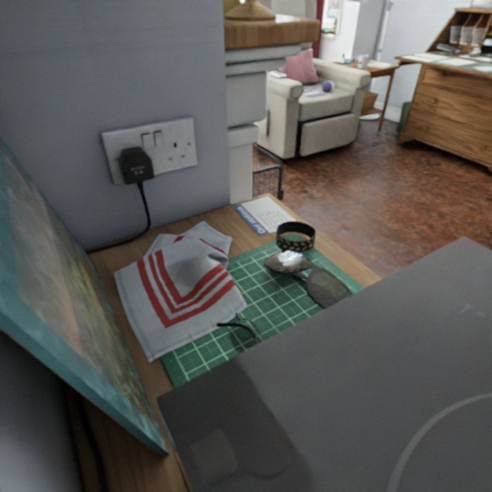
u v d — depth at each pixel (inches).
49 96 17.76
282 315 18.55
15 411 9.11
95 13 16.97
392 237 76.32
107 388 10.22
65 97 18.16
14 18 15.53
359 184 96.11
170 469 12.78
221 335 17.48
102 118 19.64
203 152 24.28
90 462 12.95
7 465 7.50
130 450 13.29
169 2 18.39
